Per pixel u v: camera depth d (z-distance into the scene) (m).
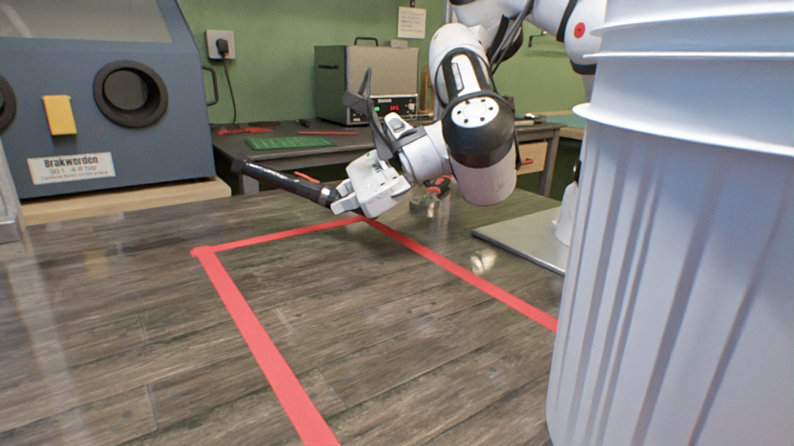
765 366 0.202
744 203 0.192
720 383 0.218
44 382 0.412
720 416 0.222
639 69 0.231
